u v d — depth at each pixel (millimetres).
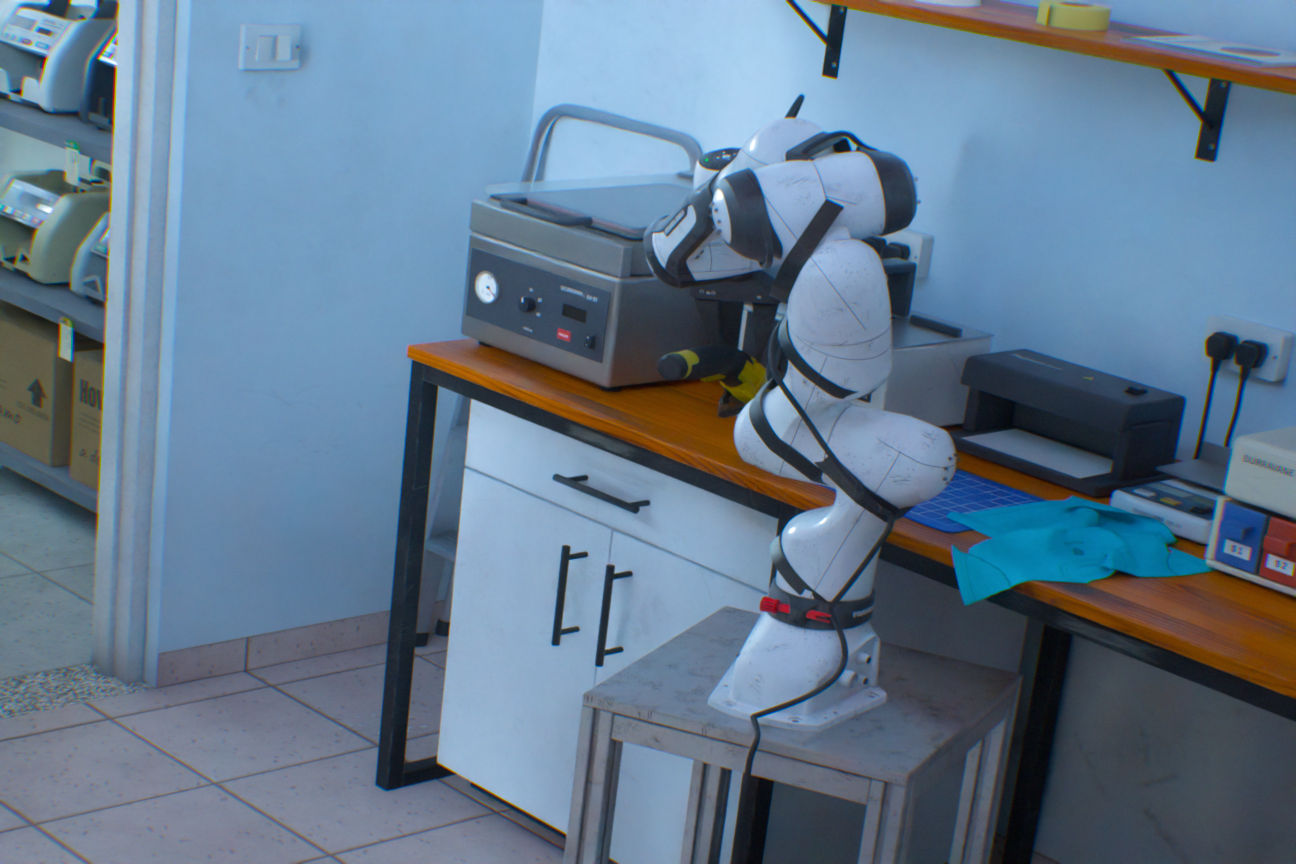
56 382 5093
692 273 3209
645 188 3957
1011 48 3676
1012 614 3731
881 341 2849
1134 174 3553
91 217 5143
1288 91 3095
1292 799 3524
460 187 4419
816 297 2801
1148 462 3383
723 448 3421
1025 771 3816
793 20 3979
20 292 5084
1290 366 3417
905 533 3133
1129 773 3725
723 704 2986
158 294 4147
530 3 4382
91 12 5160
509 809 4019
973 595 3045
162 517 4263
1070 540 3104
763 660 2979
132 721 4219
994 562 3041
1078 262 3648
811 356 2851
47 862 3706
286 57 4082
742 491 3339
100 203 5145
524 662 3819
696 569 3508
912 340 3517
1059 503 3294
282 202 4195
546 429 3697
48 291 5111
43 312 5023
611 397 3621
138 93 4049
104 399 4276
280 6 4068
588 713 3004
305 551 4471
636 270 3580
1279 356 3397
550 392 3619
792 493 3263
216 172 4096
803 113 3994
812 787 2907
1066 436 3517
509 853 3864
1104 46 3282
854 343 2828
